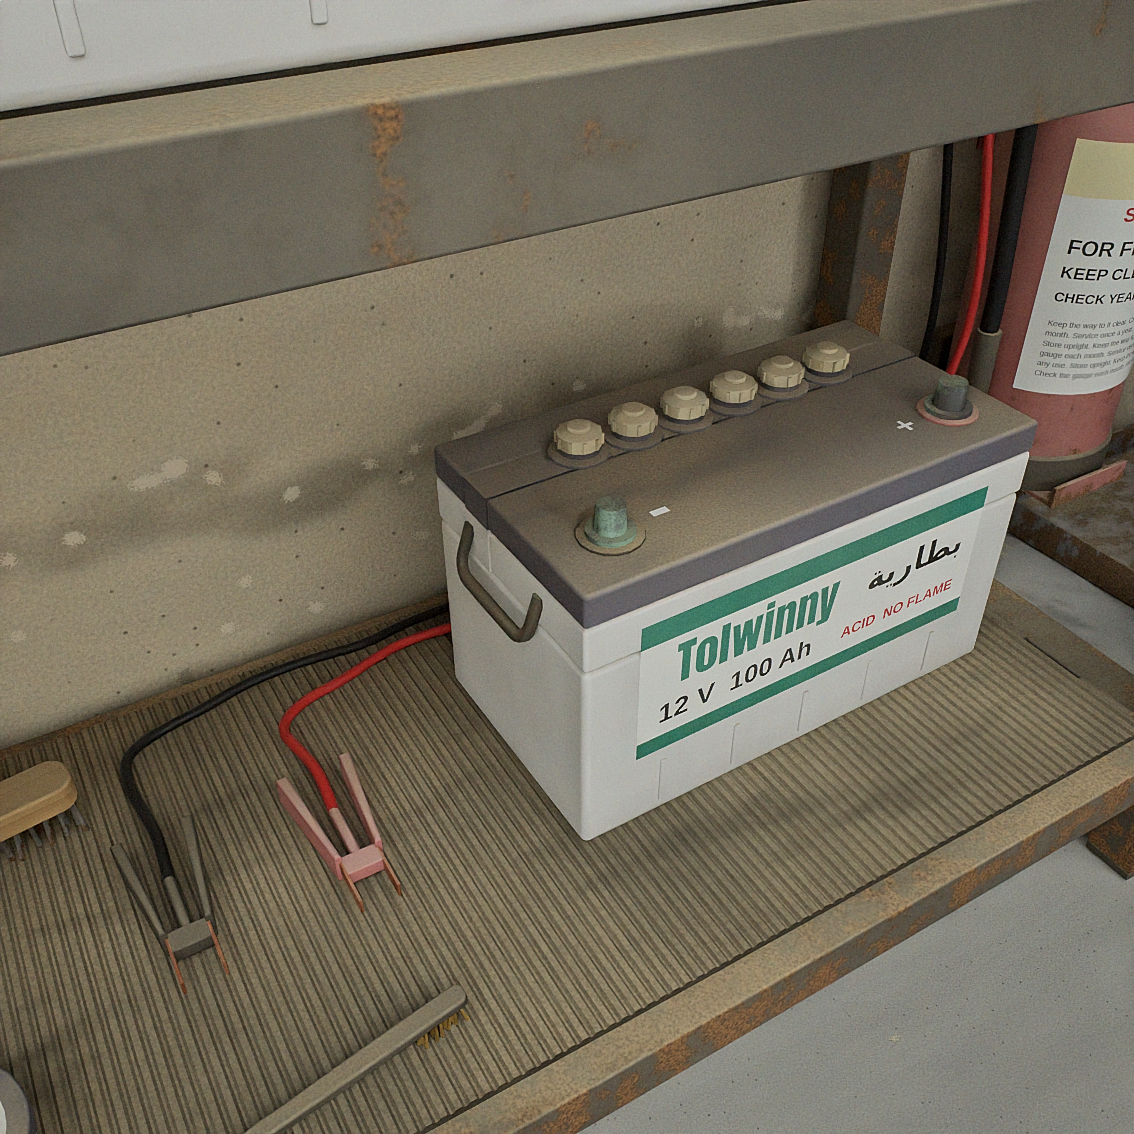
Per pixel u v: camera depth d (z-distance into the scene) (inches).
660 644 24.05
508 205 11.01
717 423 27.38
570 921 25.03
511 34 11.38
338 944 24.58
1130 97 14.79
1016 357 36.03
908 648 29.74
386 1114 21.59
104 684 31.09
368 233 10.43
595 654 23.12
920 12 12.39
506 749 29.20
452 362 31.30
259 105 9.73
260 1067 22.41
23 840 27.00
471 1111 21.88
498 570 25.61
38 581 28.48
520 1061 22.45
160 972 24.12
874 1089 27.76
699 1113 27.34
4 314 9.20
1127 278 33.89
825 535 25.19
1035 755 28.74
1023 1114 27.22
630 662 23.88
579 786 25.61
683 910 25.18
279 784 27.14
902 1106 27.42
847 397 28.31
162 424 27.95
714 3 12.33
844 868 26.03
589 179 11.31
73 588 29.08
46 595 28.80
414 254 10.78
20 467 26.71
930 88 12.96
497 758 28.95
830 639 27.48
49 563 28.38
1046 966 30.40
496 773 28.54
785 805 27.56
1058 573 44.03
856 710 30.09
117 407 27.14
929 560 27.96
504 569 25.27
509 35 11.39
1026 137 31.81
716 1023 23.59
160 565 30.02
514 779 28.38
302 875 26.06
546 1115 21.87
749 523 24.03
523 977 23.93
